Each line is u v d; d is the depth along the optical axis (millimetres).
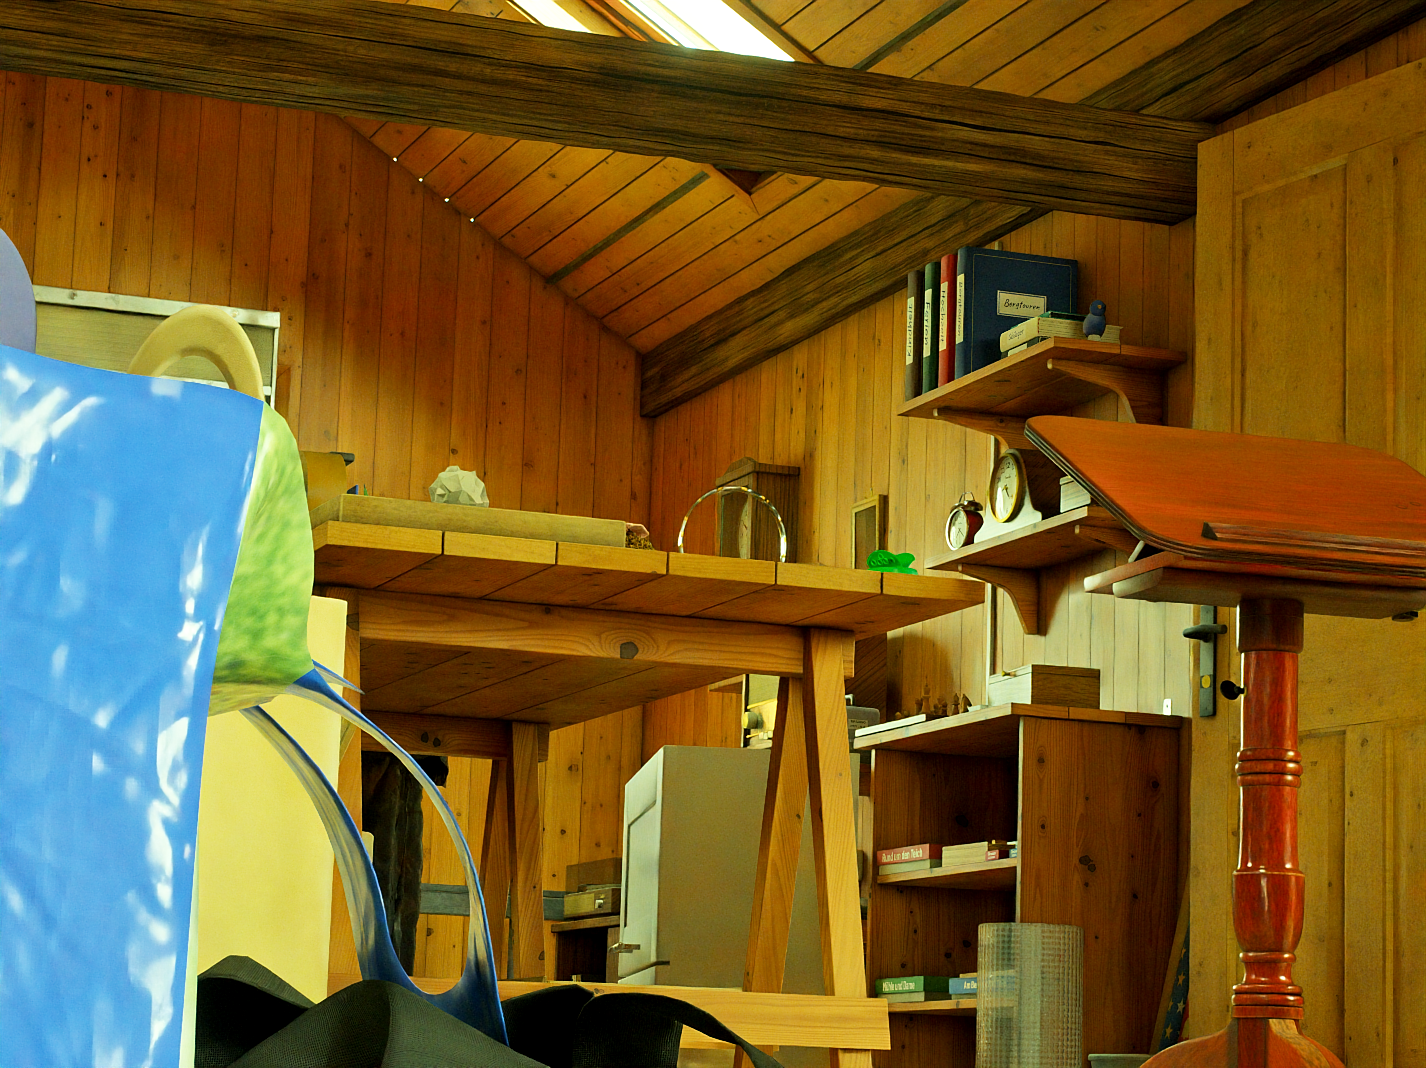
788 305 9167
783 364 9298
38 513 1007
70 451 1016
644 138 6722
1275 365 6422
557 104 6584
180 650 997
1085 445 3846
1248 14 6902
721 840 6076
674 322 9945
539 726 5524
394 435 9981
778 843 4392
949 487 8188
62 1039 971
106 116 9820
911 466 8416
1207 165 6676
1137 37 7254
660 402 10091
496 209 9985
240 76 6399
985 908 7610
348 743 3882
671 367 10024
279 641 1126
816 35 8031
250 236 9917
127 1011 973
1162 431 3965
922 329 7732
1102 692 7341
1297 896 3721
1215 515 3661
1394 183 6185
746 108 6718
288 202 9973
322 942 1527
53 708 990
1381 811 6009
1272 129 6505
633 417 10250
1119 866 6905
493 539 3903
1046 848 6855
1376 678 6060
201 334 1688
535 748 5483
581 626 4244
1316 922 6138
